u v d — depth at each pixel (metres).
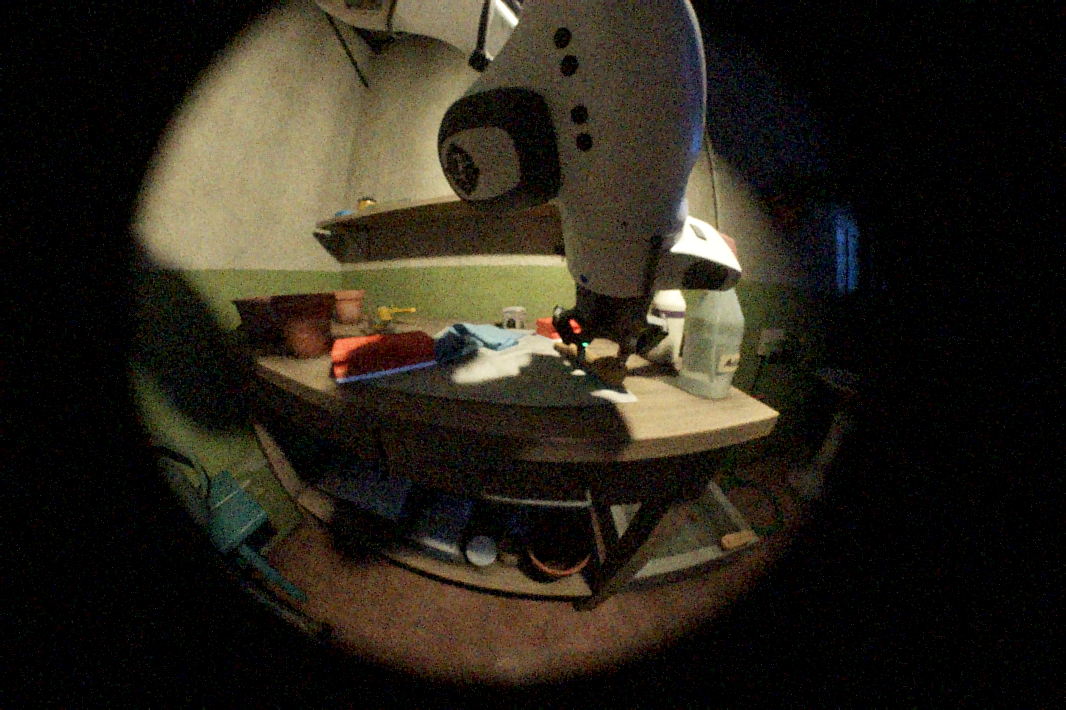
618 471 0.173
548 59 0.052
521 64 0.060
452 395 0.218
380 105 0.671
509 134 0.079
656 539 0.181
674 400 0.185
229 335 0.320
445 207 0.546
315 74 0.403
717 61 0.369
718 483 0.549
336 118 0.588
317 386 0.199
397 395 0.210
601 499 0.182
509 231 0.667
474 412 0.190
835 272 0.374
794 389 0.503
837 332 0.428
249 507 0.193
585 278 0.134
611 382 0.221
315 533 0.394
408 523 0.414
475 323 0.644
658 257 0.097
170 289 0.177
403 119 0.666
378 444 0.236
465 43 0.113
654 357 0.299
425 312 0.754
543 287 0.673
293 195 0.514
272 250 0.475
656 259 0.098
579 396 0.215
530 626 0.227
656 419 0.159
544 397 0.216
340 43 0.419
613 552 0.248
